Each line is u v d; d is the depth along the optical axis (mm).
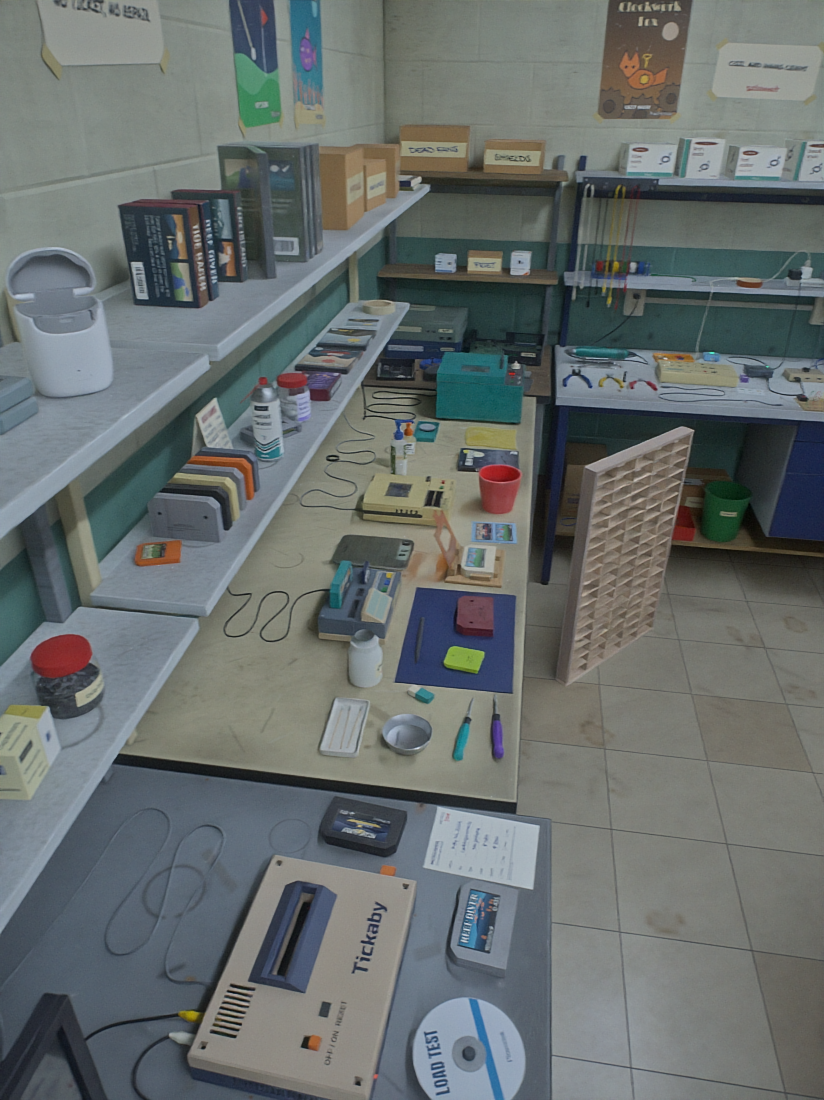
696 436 3366
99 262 1099
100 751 826
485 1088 802
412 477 1998
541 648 2774
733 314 3097
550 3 2681
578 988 1723
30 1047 550
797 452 2706
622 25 2681
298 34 1864
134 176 1173
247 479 1313
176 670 1406
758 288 2854
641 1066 1586
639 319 3159
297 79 1883
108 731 851
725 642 2819
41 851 717
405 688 1372
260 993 855
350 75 2382
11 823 744
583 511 2286
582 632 2557
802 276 2872
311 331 2198
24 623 998
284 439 1566
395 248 3127
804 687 2610
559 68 2771
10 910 677
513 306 3205
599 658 2713
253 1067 790
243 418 1662
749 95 2728
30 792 768
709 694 2573
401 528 1872
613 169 2905
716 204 2913
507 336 3210
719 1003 1698
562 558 3312
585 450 3306
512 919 972
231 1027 825
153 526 1210
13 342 871
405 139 2747
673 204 2934
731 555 3353
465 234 3094
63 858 1061
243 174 1235
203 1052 802
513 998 905
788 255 2963
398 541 1782
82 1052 611
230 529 1244
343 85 2313
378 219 1735
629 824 2111
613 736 2399
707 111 2771
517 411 2437
